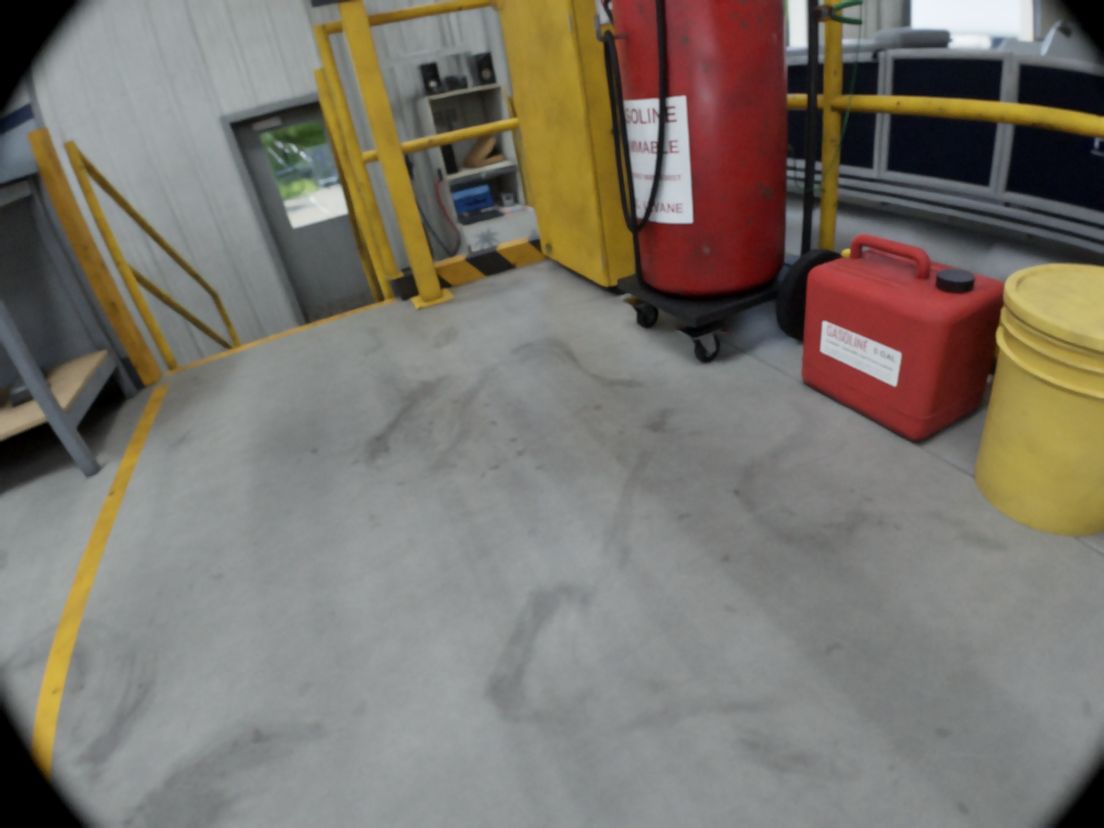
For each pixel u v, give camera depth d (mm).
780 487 1054
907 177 2674
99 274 1796
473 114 5060
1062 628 701
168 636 954
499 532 1070
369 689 819
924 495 971
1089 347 666
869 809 576
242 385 1872
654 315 1720
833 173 1499
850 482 1033
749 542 952
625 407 1375
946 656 713
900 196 2717
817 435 1167
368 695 810
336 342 2064
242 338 5079
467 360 1749
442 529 1102
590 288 2123
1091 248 1968
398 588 987
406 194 2047
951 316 937
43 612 1039
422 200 5244
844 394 1206
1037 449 798
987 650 705
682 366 1504
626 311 1881
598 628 855
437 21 4604
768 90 1170
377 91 1852
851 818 573
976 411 1143
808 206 1407
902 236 2869
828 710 687
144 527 1254
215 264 4705
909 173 2671
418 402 1564
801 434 1178
